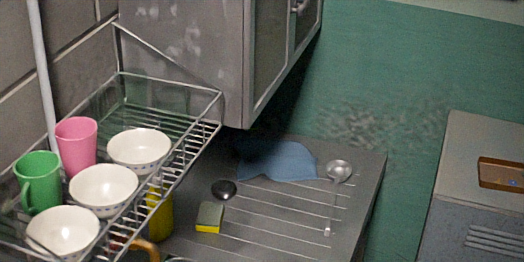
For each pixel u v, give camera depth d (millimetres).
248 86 1283
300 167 1850
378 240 2128
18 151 1123
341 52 1834
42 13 1099
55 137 1177
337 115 1949
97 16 1274
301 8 1432
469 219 1416
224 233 1641
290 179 1821
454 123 1692
